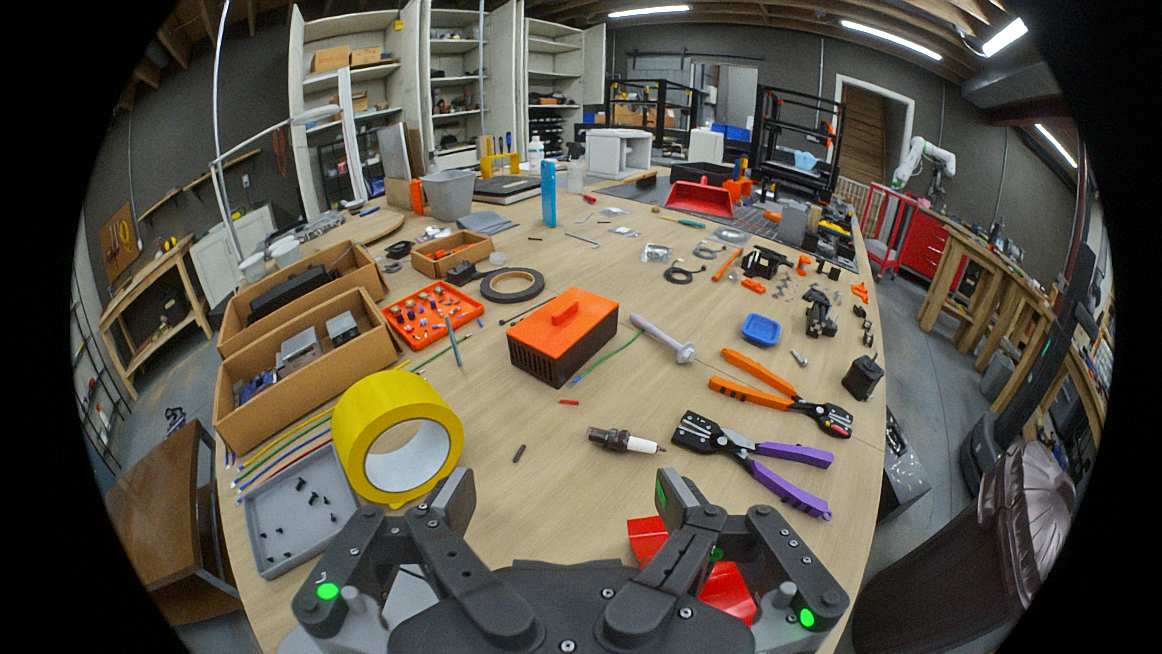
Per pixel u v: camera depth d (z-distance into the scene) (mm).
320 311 392
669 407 341
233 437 202
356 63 1714
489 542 214
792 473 261
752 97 4505
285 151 1877
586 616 54
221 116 1075
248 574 107
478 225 785
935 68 1290
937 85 1468
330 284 420
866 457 260
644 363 399
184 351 1241
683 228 825
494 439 301
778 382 353
